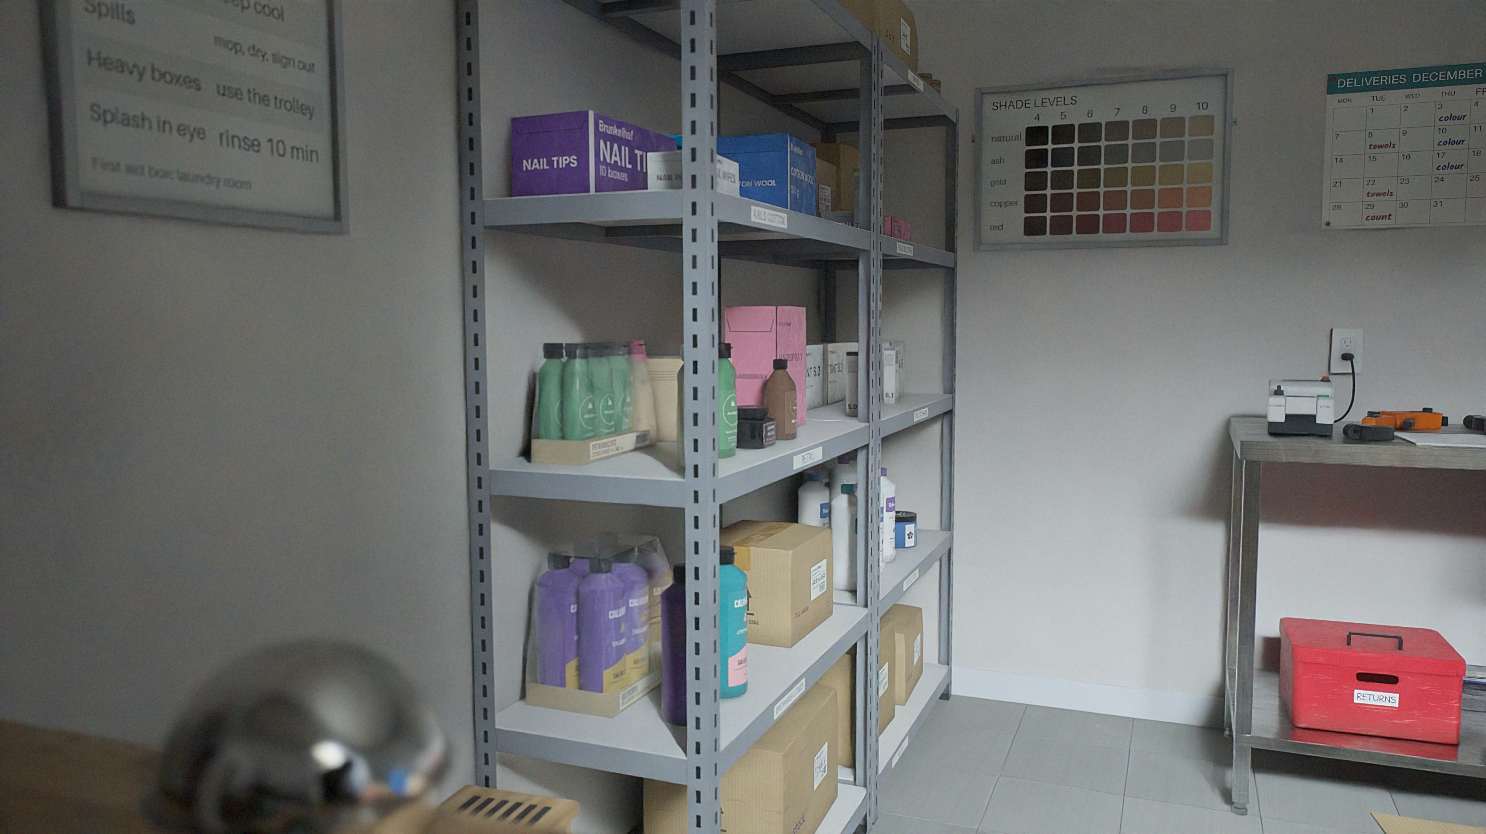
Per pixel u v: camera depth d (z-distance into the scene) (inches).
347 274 58.49
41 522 43.10
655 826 85.05
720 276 100.64
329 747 17.46
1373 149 112.33
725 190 68.06
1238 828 98.51
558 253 78.16
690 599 62.99
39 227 42.68
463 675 69.11
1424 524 113.46
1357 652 99.44
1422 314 112.00
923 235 130.71
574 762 67.03
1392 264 112.65
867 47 90.23
